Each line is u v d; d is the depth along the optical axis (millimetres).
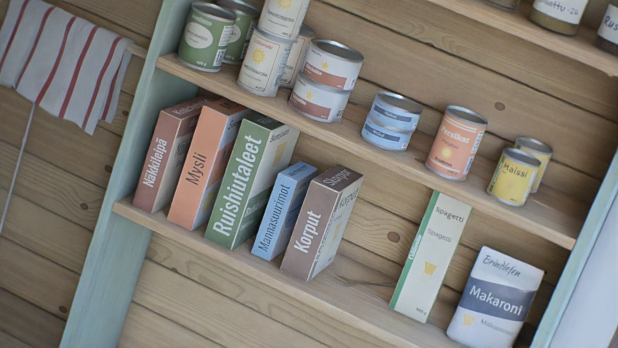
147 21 2603
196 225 2432
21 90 2627
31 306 2852
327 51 2270
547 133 2365
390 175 2490
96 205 2738
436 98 2425
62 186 2758
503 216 2167
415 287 2361
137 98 2365
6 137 2782
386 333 2289
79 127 2712
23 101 2747
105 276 2553
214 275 2673
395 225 2508
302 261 2362
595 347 2418
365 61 2459
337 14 2458
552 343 2446
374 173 2500
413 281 2360
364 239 2537
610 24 2095
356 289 2417
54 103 2609
